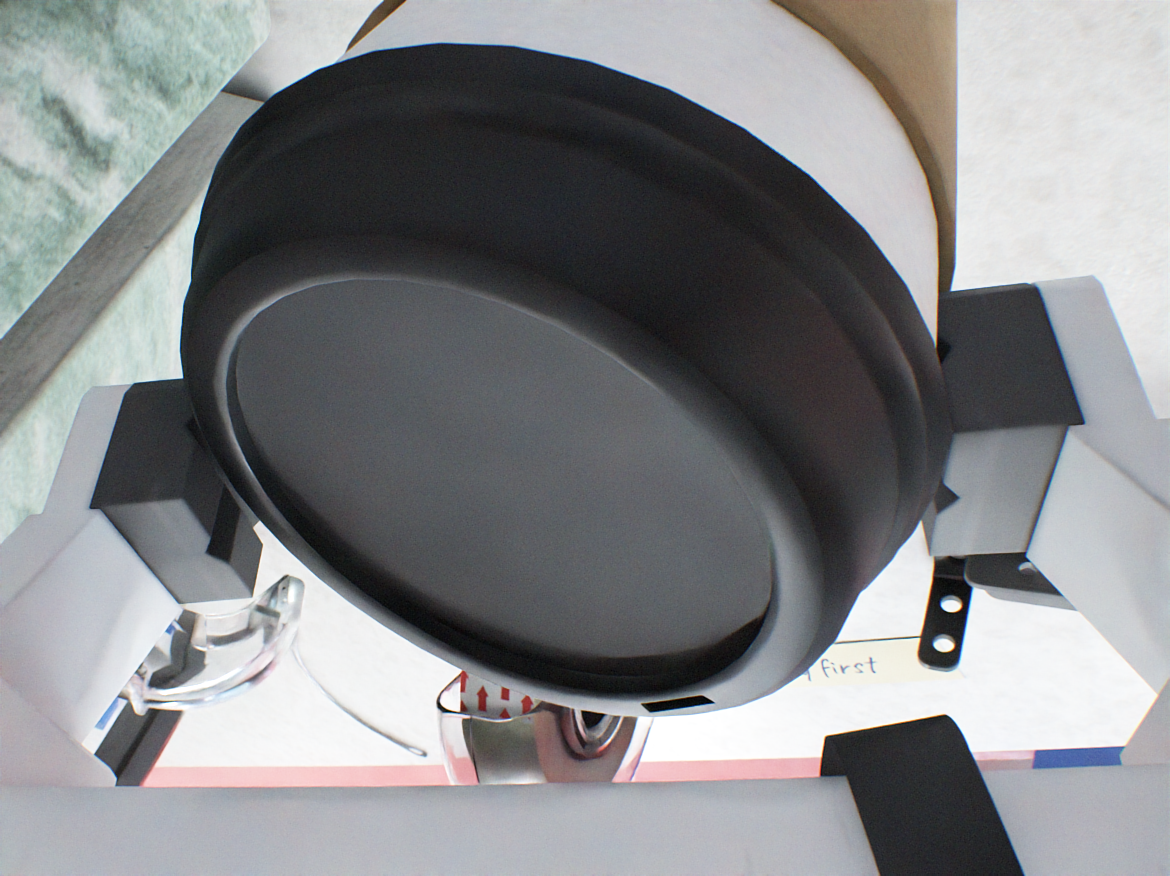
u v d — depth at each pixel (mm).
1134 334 171
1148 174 151
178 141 202
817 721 304
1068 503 84
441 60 72
